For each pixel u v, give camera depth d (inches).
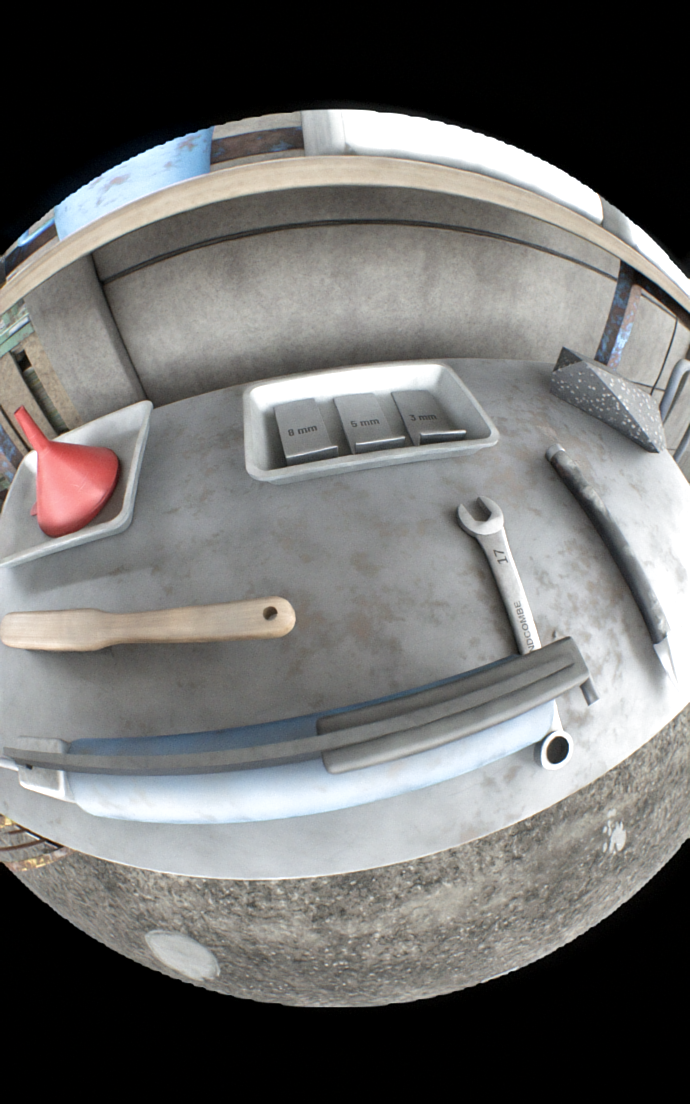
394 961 18.14
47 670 8.75
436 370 13.09
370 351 22.20
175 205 3.17
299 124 5.23
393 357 22.88
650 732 6.76
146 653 9.08
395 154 2.92
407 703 5.55
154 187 2.89
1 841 18.69
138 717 8.19
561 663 5.43
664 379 24.14
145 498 11.78
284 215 12.31
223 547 10.60
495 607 9.28
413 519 10.74
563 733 7.04
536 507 10.79
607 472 11.55
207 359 20.15
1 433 11.11
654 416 10.78
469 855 26.18
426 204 12.06
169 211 3.25
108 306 14.29
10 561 9.57
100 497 11.34
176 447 12.93
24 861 6.99
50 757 4.67
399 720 5.22
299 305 18.20
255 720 8.20
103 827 6.41
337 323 19.84
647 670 7.77
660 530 10.13
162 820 5.56
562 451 10.95
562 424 12.87
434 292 18.27
